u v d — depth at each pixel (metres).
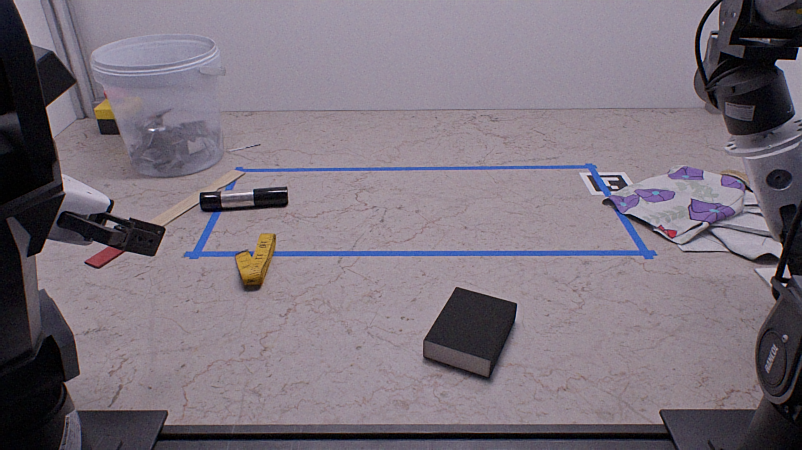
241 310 0.709
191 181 0.995
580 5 1.153
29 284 0.279
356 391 0.599
